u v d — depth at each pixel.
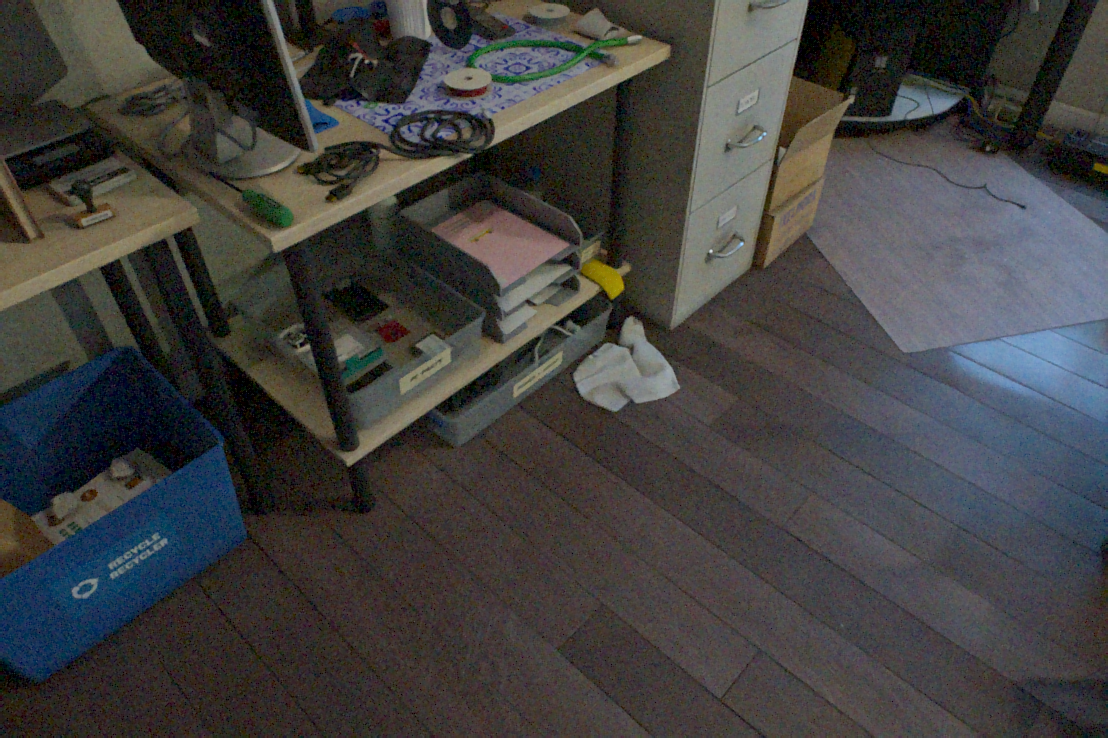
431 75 1.478
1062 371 1.958
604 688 1.390
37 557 1.240
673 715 1.356
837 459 1.761
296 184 1.204
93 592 1.370
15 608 1.263
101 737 1.333
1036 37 2.777
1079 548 1.592
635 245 1.996
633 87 1.620
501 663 1.423
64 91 1.381
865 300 2.157
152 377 1.563
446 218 1.861
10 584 1.230
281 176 1.221
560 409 1.872
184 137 1.312
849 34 2.645
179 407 1.518
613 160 1.744
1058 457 1.761
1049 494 1.689
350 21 1.536
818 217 2.450
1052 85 2.569
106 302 1.624
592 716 1.355
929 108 2.763
